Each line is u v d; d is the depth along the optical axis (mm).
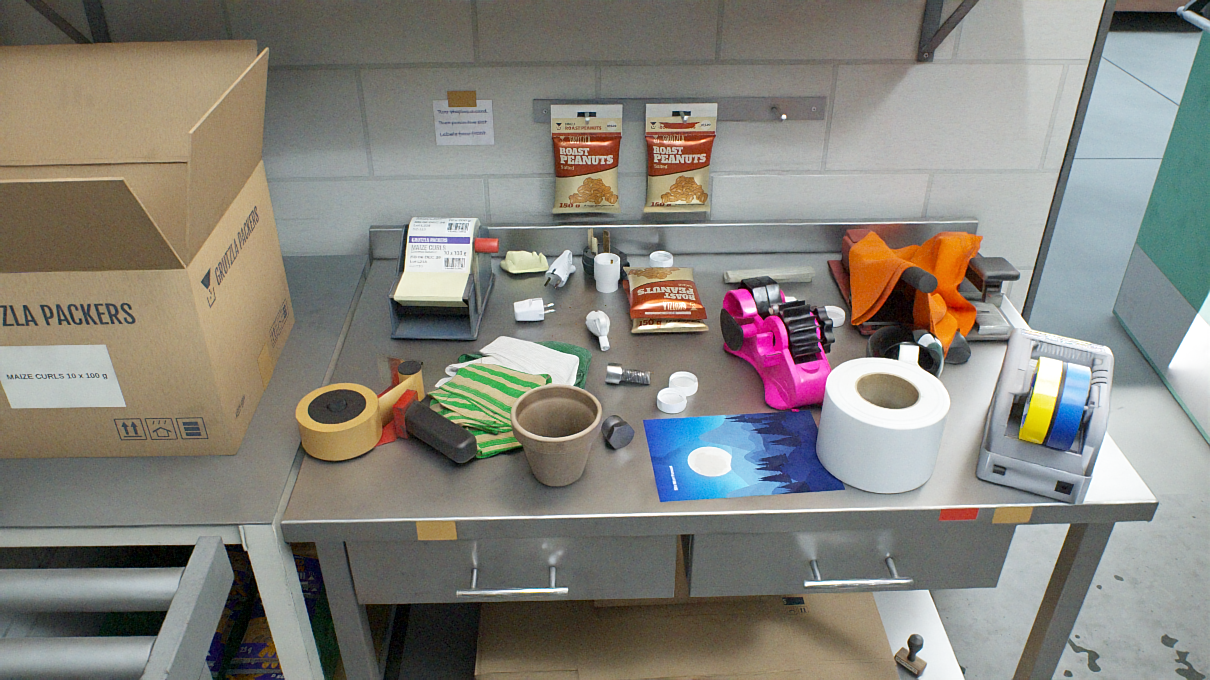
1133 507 1200
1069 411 1114
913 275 1365
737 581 1266
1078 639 2081
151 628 1817
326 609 1711
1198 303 2700
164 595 1088
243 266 1315
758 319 1404
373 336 1520
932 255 1640
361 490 1216
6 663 1003
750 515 1184
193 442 1259
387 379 1400
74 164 1395
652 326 1522
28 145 1387
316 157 1668
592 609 1764
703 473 1243
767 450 1282
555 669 1659
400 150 1666
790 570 1258
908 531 1226
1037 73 1624
